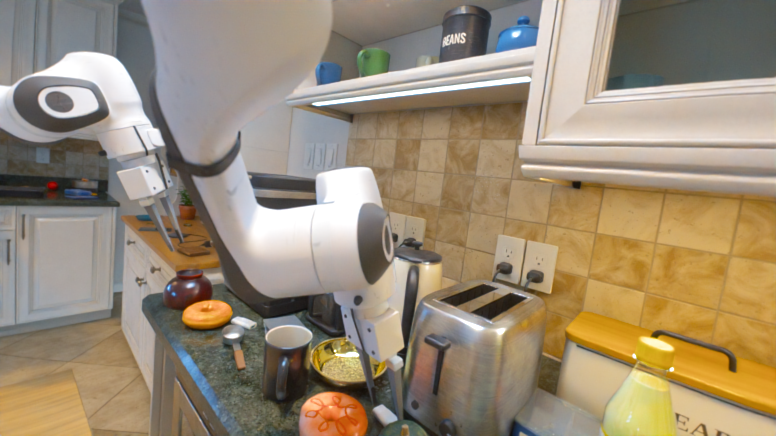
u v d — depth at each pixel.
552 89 0.461
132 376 1.837
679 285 0.613
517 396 0.488
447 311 0.484
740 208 0.561
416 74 0.686
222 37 0.171
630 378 0.352
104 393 1.686
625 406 0.344
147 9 0.174
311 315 0.752
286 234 0.316
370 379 0.510
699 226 0.596
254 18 0.167
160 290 1.503
